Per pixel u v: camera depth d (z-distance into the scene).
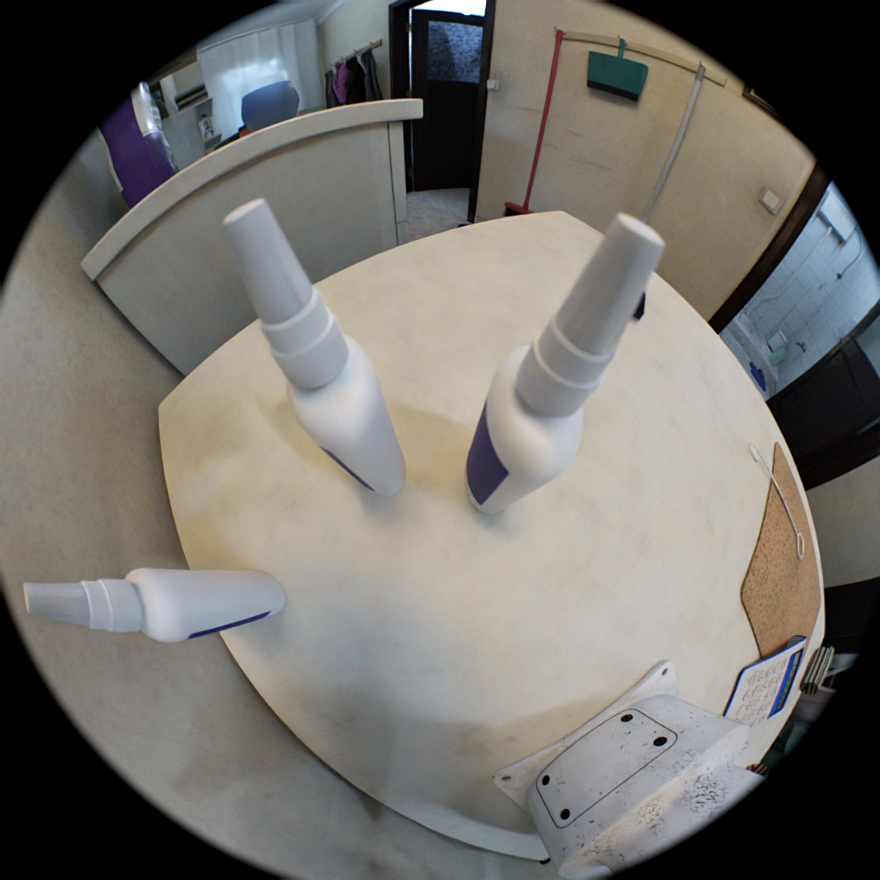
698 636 0.094
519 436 0.060
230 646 0.093
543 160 0.832
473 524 0.128
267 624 0.102
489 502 0.104
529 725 0.085
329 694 0.090
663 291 0.218
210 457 0.135
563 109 0.492
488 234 0.227
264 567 0.114
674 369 0.171
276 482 0.132
